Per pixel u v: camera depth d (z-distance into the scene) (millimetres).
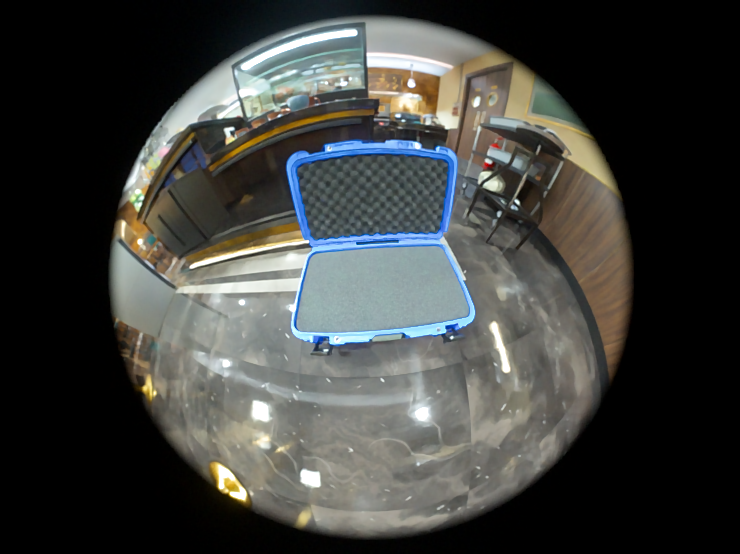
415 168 332
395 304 363
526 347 345
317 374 375
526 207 862
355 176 347
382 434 259
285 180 494
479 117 890
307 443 225
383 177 358
